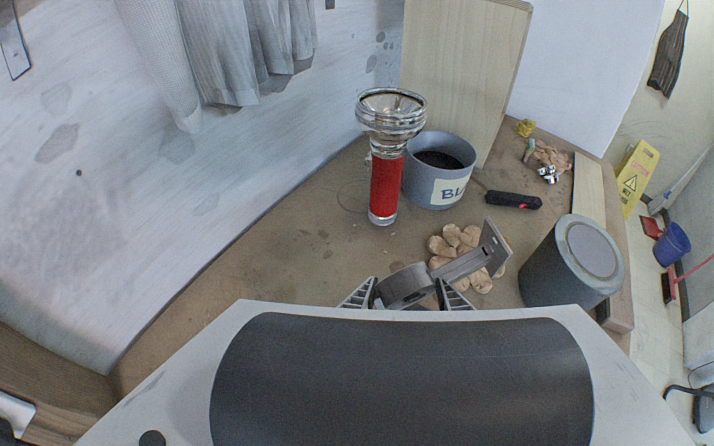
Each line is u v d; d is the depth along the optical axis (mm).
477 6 280
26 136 101
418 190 403
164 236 283
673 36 666
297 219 410
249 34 207
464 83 380
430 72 399
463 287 326
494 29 292
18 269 120
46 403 96
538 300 284
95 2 99
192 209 307
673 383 675
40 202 133
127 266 247
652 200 1546
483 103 384
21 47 60
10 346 90
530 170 496
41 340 148
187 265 333
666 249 1138
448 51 356
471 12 292
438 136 428
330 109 454
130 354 259
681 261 1112
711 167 850
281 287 335
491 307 311
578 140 594
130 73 168
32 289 137
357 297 143
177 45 139
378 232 392
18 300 121
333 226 400
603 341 54
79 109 140
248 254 368
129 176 215
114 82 158
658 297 1059
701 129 870
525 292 308
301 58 278
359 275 347
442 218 409
